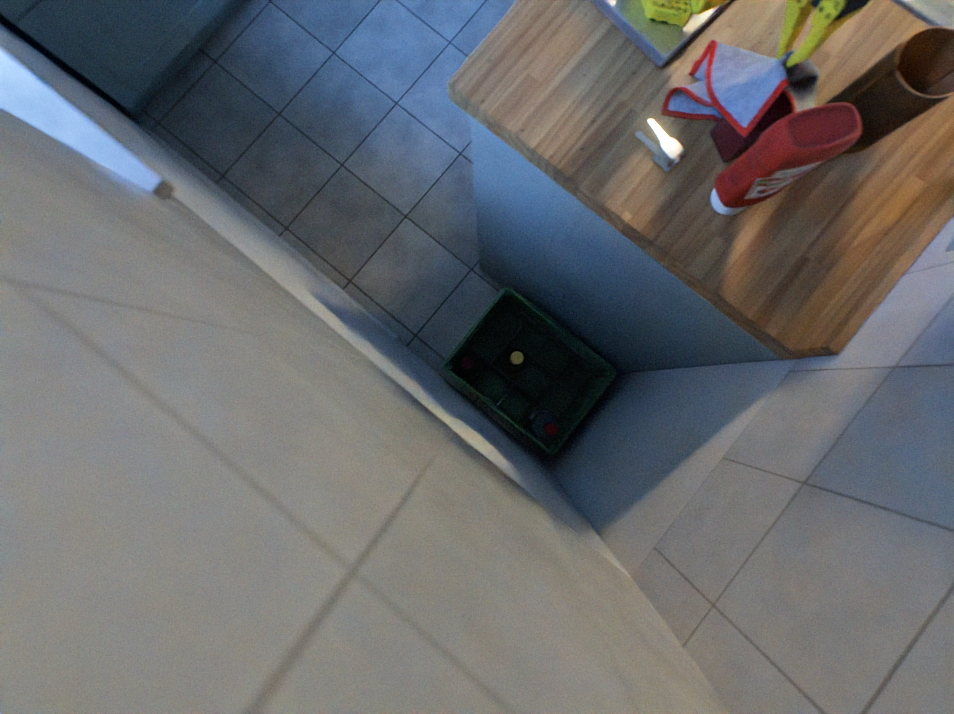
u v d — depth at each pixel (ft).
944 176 1.931
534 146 2.012
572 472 3.614
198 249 1.350
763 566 1.346
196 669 0.270
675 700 0.887
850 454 1.366
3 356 0.385
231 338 0.841
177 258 1.075
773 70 1.646
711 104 1.902
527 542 1.123
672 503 2.010
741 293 1.954
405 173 5.102
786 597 1.216
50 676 0.222
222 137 5.141
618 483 2.676
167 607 0.289
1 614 0.230
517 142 2.059
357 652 0.372
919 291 1.631
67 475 0.323
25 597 0.243
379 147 5.129
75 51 4.176
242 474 0.475
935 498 1.081
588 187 1.996
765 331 1.947
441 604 0.540
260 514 0.438
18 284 0.497
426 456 1.147
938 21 2.041
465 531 0.847
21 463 0.308
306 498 0.528
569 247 2.687
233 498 0.430
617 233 2.129
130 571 0.293
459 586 0.620
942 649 0.887
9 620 0.230
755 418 1.921
